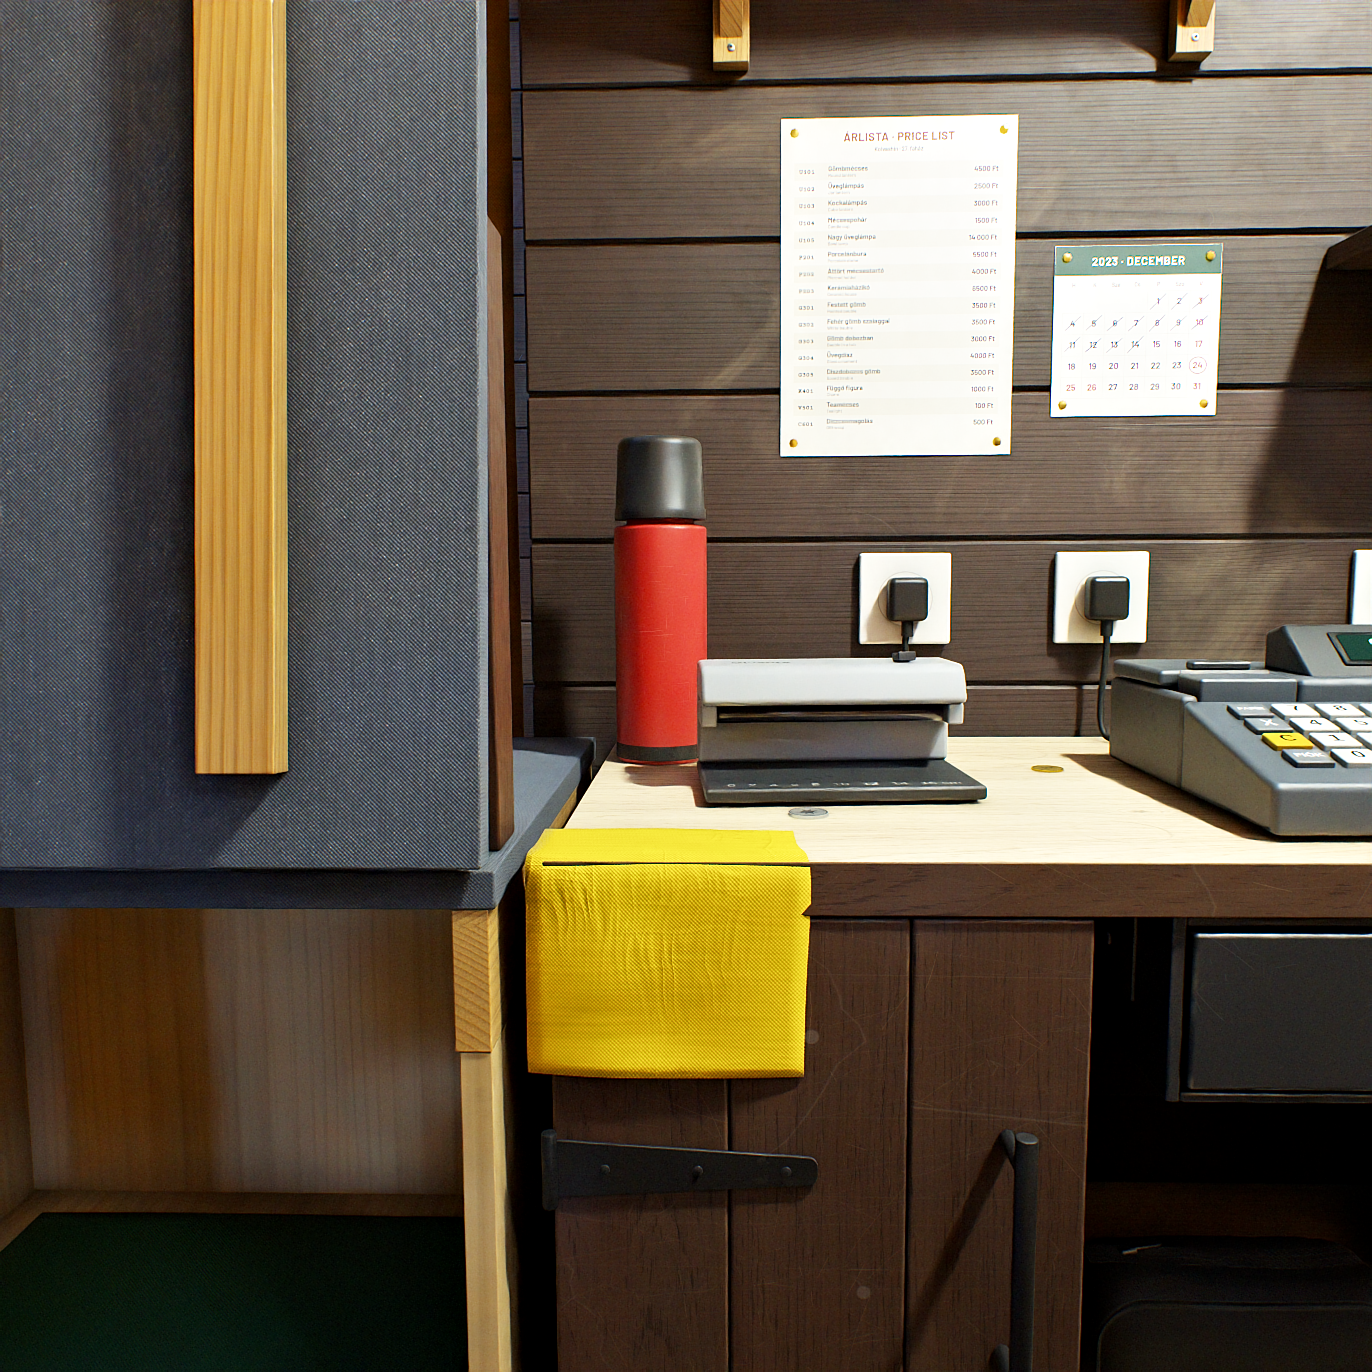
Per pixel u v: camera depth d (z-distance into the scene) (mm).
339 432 558
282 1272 918
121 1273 918
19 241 564
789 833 657
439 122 557
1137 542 1013
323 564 559
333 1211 1015
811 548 1022
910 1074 609
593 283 1004
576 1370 632
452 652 557
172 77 561
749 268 998
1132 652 1023
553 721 1047
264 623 541
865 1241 619
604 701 1044
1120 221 984
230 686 542
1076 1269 616
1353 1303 735
